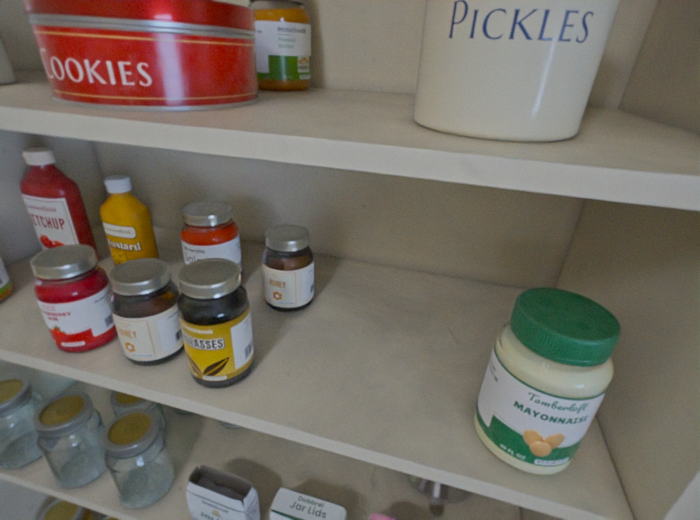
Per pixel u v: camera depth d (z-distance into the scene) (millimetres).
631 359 363
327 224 683
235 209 721
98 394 767
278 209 697
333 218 675
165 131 272
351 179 635
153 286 410
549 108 251
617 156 235
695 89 340
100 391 774
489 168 225
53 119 293
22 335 484
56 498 804
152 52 297
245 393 417
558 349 292
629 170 207
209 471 554
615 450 365
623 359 377
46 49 307
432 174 235
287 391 422
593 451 373
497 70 243
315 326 524
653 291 346
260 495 607
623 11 455
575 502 330
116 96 306
